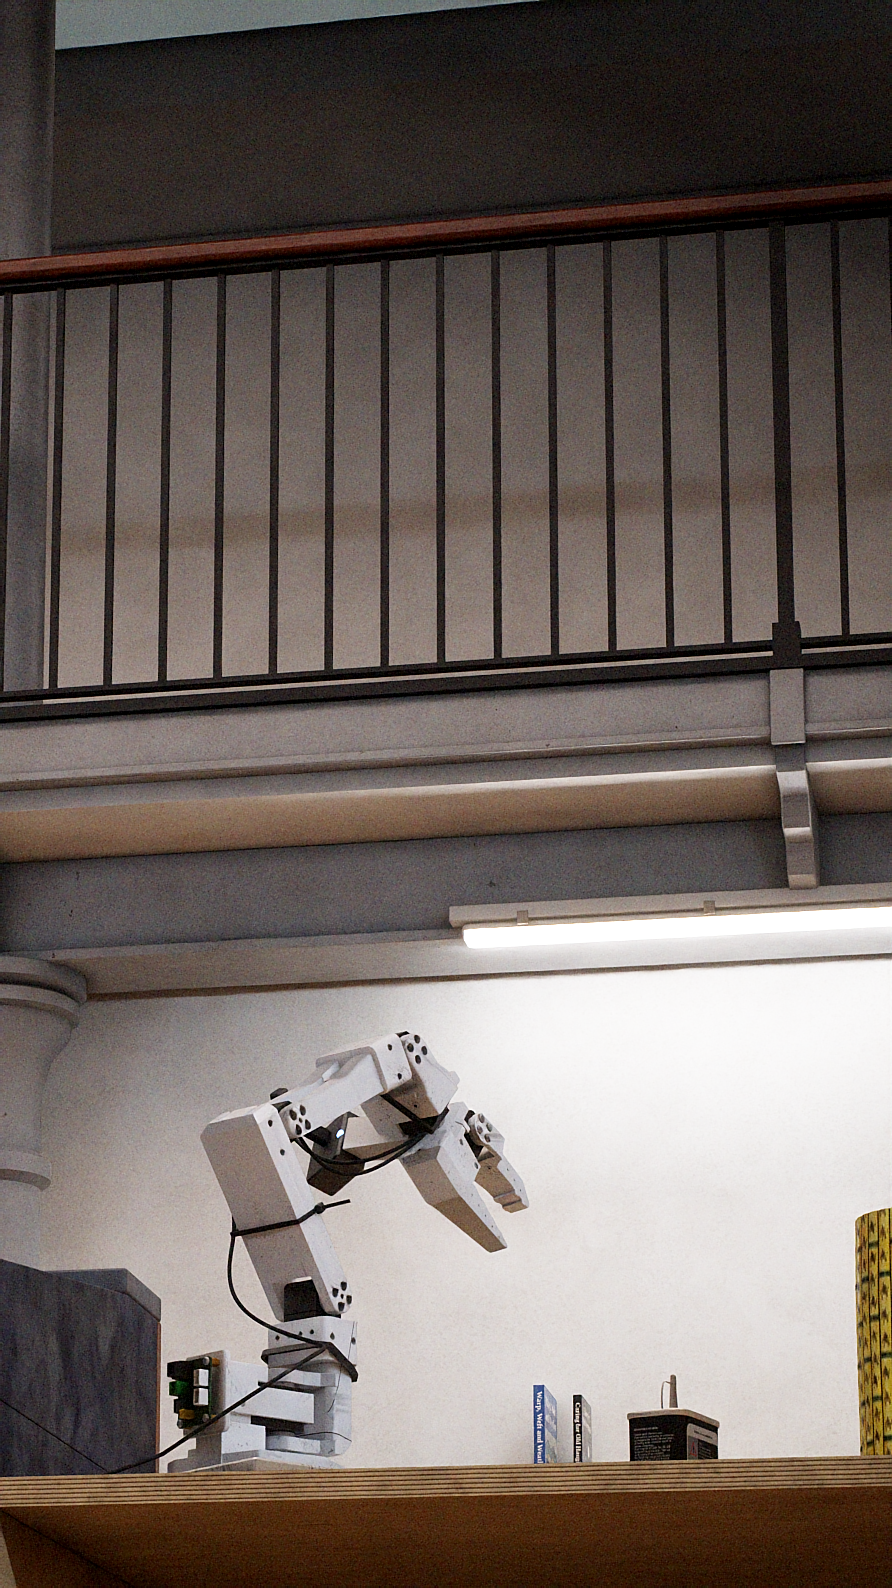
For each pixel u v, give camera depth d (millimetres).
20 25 9787
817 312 12528
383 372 8916
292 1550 2664
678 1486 2413
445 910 8994
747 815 8866
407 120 12292
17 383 9563
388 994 9325
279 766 8734
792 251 12593
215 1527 2572
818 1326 8931
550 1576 2768
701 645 8598
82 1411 2913
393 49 12104
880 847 8814
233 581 12738
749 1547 2629
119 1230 9332
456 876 9008
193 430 12890
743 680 8552
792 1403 8903
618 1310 9036
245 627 12693
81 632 12810
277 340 8989
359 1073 2726
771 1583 2788
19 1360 2752
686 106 12189
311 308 12902
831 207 8763
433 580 12594
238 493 12805
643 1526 2548
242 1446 2610
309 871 9085
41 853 9180
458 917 8901
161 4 12066
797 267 12577
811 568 12337
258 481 12800
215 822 8954
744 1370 8943
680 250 12675
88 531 12887
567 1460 8981
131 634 12771
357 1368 9134
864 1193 8978
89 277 9113
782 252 8770
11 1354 2733
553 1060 9204
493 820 8919
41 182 9715
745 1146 9061
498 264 8917
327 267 9005
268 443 12824
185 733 8798
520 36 12023
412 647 12557
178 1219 9307
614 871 8931
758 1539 2595
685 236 12682
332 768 8737
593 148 12449
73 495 12928
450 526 12624
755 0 11886
